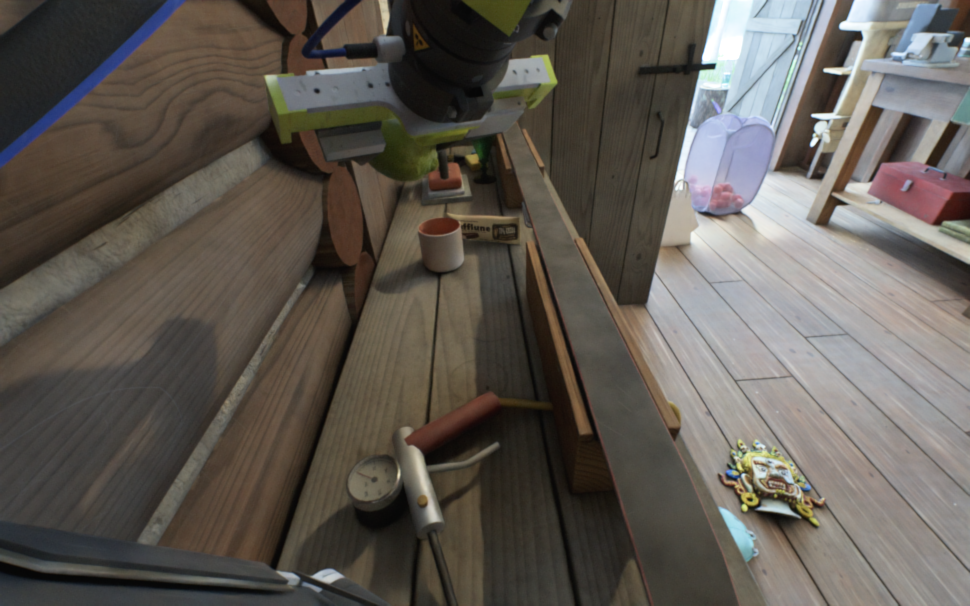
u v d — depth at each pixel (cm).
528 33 17.8
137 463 24.7
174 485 32.2
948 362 159.1
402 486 38.7
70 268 25.2
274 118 22.7
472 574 35.2
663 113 146.6
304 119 22.1
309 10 57.3
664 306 196.9
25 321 22.8
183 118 31.3
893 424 138.0
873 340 171.0
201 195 37.3
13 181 19.5
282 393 45.8
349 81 22.6
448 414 44.7
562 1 17.4
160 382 26.8
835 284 204.6
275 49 46.7
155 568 11.9
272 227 44.0
